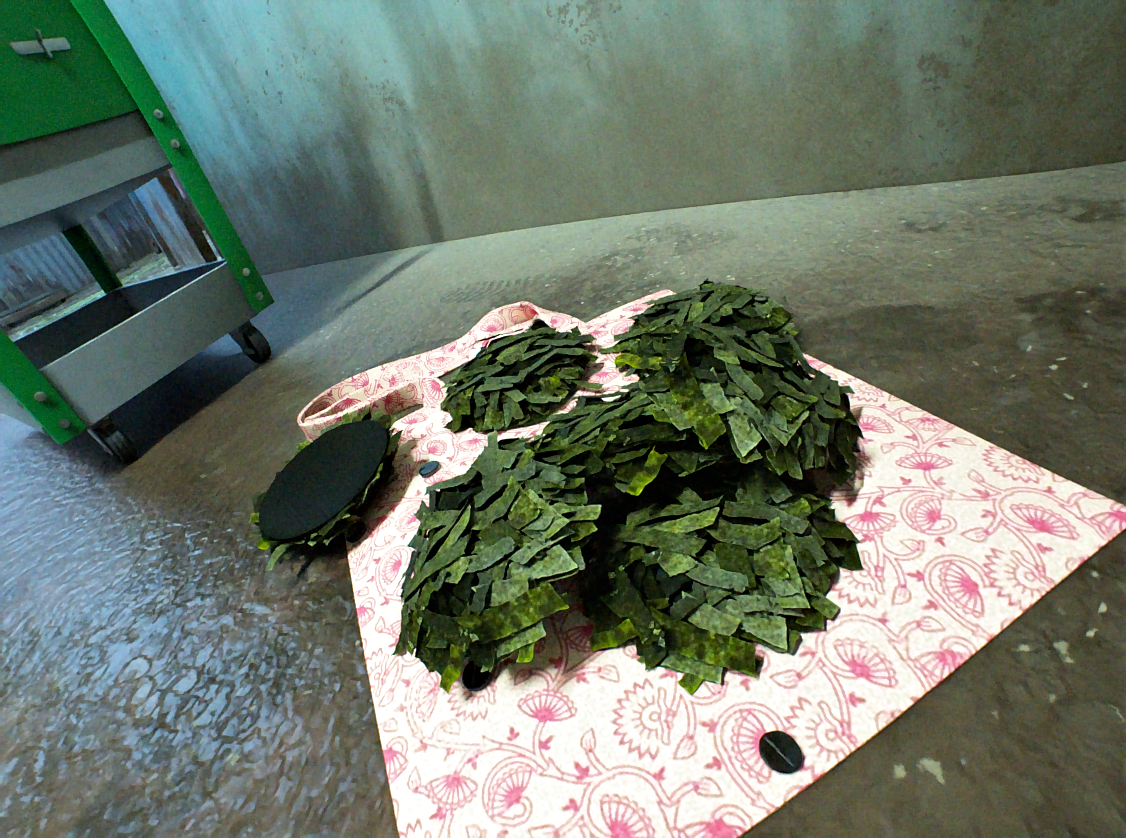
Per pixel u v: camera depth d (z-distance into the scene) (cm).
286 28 100.6
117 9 122.3
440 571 28.7
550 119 86.3
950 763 19.7
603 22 73.3
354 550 41.4
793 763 20.9
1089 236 45.1
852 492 30.6
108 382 68.8
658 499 32.7
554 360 48.3
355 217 123.0
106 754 32.4
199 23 111.3
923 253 51.5
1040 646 21.8
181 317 75.9
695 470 30.1
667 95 75.3
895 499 29.2
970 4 53.4
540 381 47.8
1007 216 52.4
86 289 463.2
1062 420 30.7
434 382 55.9
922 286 47.0
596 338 55.4
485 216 104.5
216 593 42.7
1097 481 26.9
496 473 31.6
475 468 33.4
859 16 58.7
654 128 79.1
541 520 27.2
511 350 51.9
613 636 27.5
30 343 110.5
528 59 81.8
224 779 28.6
